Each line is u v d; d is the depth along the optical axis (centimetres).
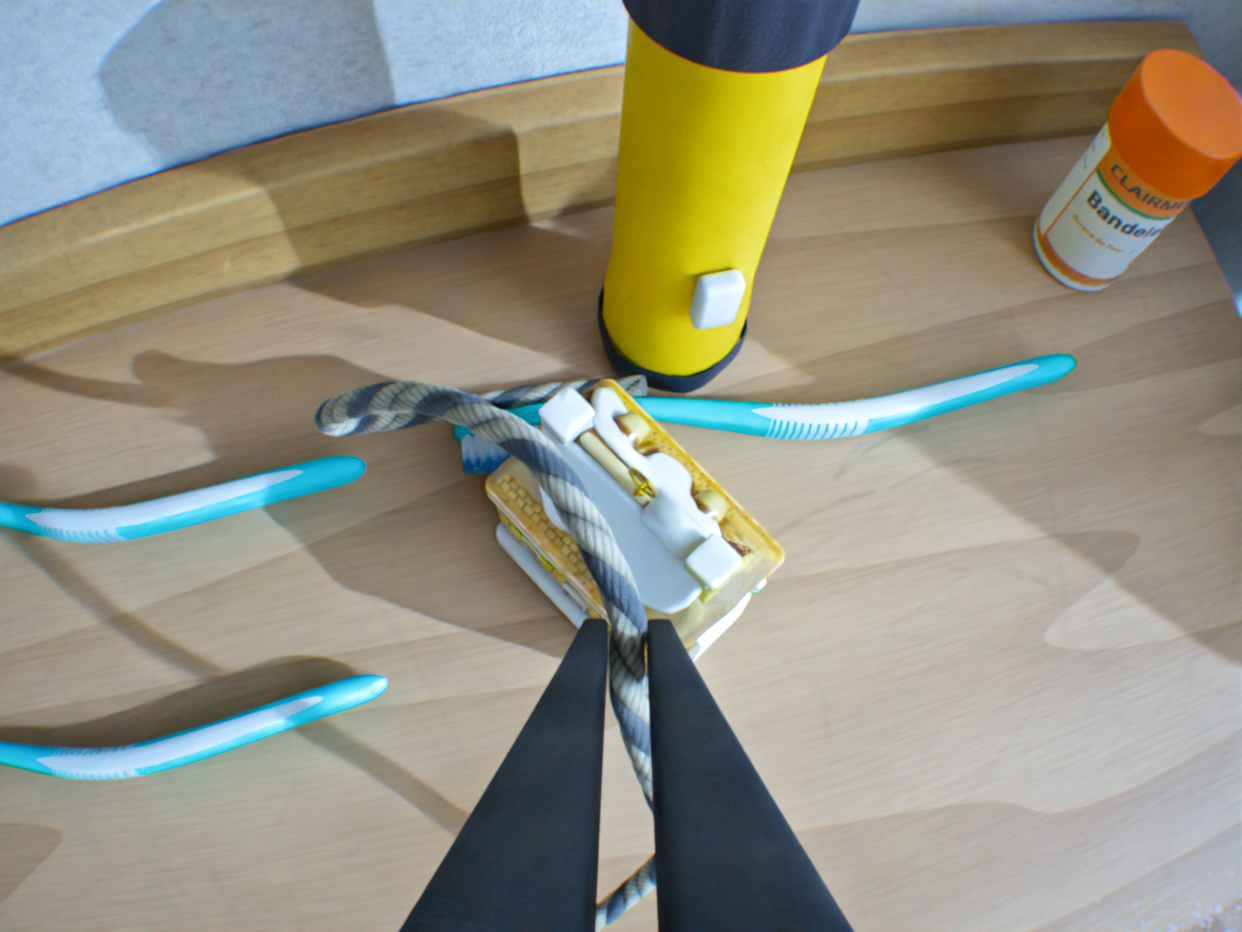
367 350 28.5
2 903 22.6
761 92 16.0
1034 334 29.9
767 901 8.1
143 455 27.1
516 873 8.5
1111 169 25.3
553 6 23.7
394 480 27.3
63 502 26.5
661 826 9.7
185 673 25.3
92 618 25.5
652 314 24.6
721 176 18.4
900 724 25.9
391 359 28.4
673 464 22.0
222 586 26.1
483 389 28.3
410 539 26.8
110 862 23.4
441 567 26.6
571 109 25.5
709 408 27.2
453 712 25.4
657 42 15.1
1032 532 27.8
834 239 30.5
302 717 24.0
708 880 8.4
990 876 24.7
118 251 24.6
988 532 27.8
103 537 25.4
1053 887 24.6
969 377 27.7
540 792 10.2
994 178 31.7
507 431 16.4
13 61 18.9
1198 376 29.9
